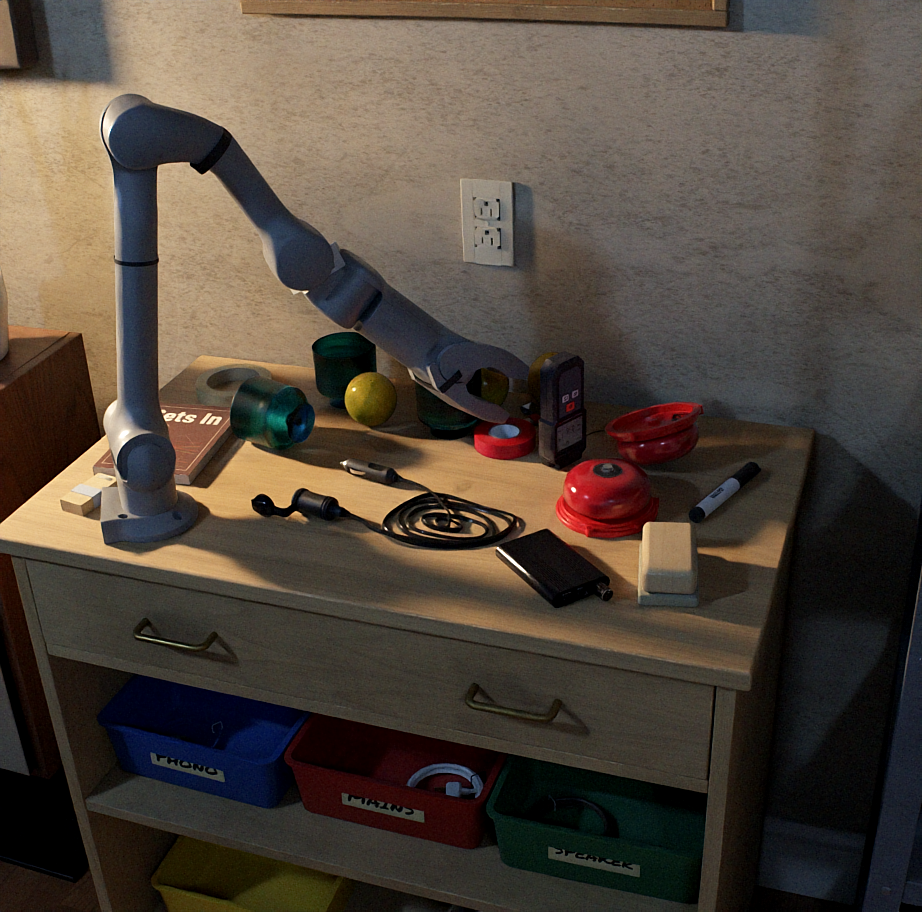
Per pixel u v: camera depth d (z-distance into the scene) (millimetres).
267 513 1533
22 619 1899
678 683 1308
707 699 1306
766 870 2060
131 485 1461
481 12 1566
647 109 1572
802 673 1880
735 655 1282
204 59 1741
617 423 1622
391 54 1649
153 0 1724
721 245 1621
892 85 1460
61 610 1573
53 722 1685
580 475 1494
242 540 1503
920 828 1458
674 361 1718
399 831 1664
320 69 1692
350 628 1424
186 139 1333
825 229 1567
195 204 1855
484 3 1562
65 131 1871
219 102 1765
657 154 1594
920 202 1512
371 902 1961
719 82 1527
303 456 1668
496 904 1564
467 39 1606
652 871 1530
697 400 1733
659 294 1681
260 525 1529
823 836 1995
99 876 1816
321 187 1774
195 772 1724
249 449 1690
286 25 1678
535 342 1775
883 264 1562
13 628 1881
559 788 1723
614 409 1743
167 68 1766
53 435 1913
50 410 1898
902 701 1284
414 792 1601
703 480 1574
